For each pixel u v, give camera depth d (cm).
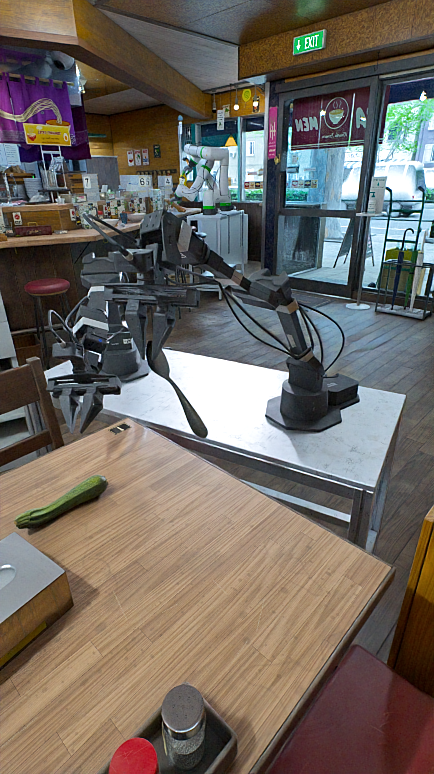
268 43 417.1
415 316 408.7
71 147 538.6
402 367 306.1
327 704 72.3
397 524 167.6
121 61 385.7
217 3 335.1
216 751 43.9
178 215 503.2
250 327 397.2
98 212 377.8
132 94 667.9
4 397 114.0
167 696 41.6
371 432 107.9
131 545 69.7
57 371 147.4
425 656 81.7
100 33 346.4
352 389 120.8
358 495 91.6
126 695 49.3
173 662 52.6
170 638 55.4
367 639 126.1
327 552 67.6
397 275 410.5
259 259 719.3
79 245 352.1
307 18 370.9
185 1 330.1
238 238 687.6
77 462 90.9
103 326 95.4
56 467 89.4
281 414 115.3
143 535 71.6
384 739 67.6
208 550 68.4
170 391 131.5
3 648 51.6
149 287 65.3
